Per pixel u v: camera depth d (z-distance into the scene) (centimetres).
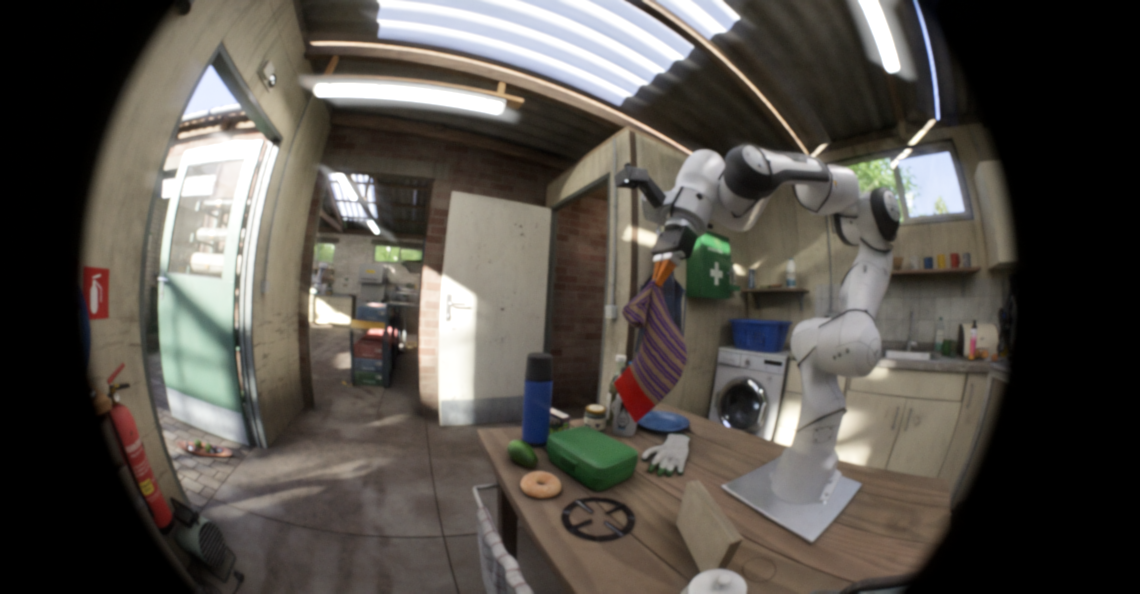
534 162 284.5
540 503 48.7
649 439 79.5
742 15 82.2
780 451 57.9
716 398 192.7
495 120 235.2
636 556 32.3
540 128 247.6
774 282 206.0
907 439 50.6
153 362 99.6
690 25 101.3
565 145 266.2
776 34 84.8
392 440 185.2
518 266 263.1
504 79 164.5
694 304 196.2
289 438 137.8
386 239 797.2
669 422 90.8
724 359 193.6
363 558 68.5
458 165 260.7
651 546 34.4
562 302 301.9
